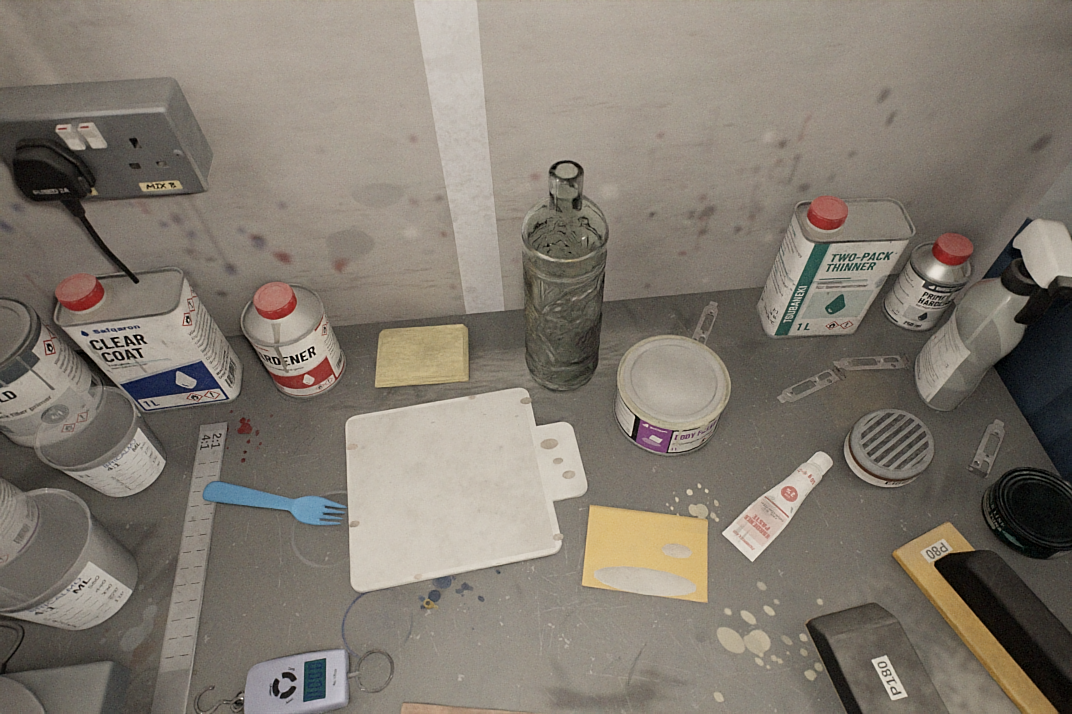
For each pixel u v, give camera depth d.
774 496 0.699
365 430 0.760
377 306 0.836
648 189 0.729
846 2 0.584
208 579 0.673
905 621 0.639
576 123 0.652
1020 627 0.582
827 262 0.723
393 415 0.771
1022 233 0.639
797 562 0.672
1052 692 0.577
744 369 0.805
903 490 0.714
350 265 0.774
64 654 0.636
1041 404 0.783
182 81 0.579
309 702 0.587
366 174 0.675
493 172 0.689
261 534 0.698
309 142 0.639
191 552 0.686
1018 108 0.696
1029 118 0.708
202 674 0.623
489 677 0.616
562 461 0.734
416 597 0.658
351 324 0.859
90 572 0.593
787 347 0.822
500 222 0.745
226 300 0.800
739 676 0.614
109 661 0.591
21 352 0.673
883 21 0.602
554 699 0.605
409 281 0.806
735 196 0.751
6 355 0.668
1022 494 0.678
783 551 0.678
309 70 0.582
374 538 0.688
